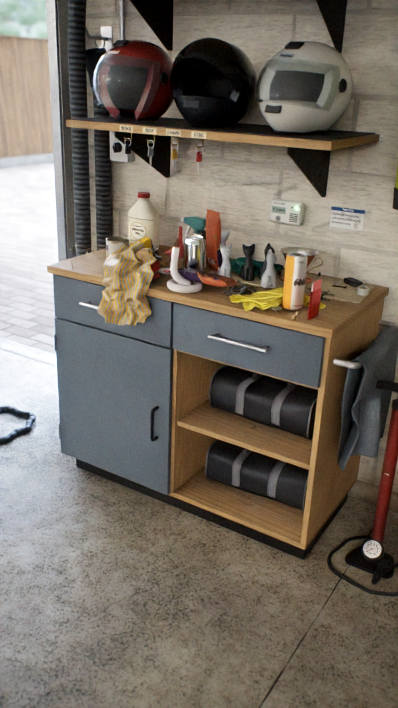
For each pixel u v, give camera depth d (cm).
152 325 204.4
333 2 184.1
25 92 1012.9
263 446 201.6
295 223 218.0
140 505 233.8
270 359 185.3
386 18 187.9
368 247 211.2
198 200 239.2
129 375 216.0
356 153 204.0
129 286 203.5
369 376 178.7
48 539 215.3
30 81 1016.2
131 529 221.4
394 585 201.0
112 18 234.8
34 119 1040.4
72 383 231.8
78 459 253.5
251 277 208.8
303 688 166.1
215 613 188.1
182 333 199.1
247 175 225.9
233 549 213.7
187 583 198.8
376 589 199.2
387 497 199.6
